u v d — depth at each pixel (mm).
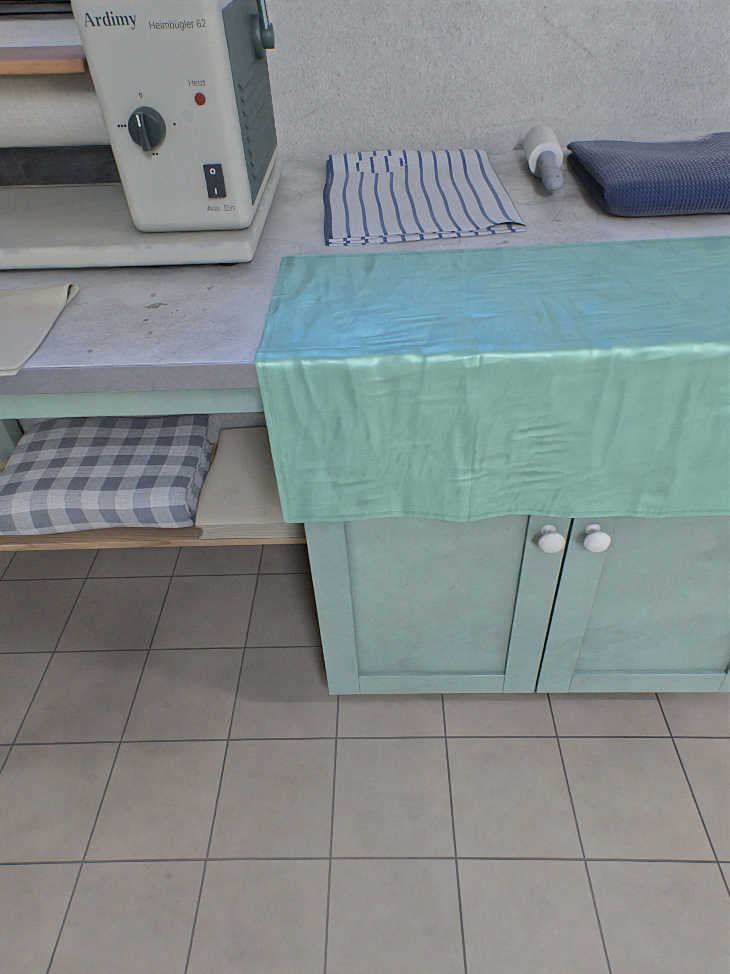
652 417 730
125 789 1178
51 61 764
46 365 708
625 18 1090
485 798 1136
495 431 744
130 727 1266
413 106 1172
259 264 882
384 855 1077
